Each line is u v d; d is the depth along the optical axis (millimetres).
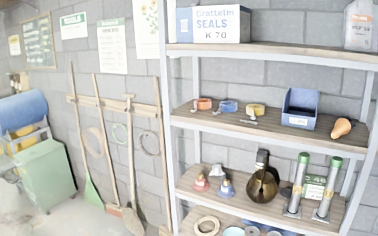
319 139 866
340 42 985
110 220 2243
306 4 1007
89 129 2080
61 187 2375
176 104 1586
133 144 1934
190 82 1479
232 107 1187
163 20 1034
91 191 2411
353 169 1093
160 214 2070
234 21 939
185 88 1511
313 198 1175
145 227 2163
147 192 2053
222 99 1407
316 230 980
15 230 1991
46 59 2230
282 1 1060
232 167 1525
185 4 1321
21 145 2600
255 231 1269
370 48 731
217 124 1073
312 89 1128
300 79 1145
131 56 1649
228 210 1206
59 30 1998
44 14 2019
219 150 1533
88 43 1843
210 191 1311
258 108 1127
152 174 1944
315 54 774
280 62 1170
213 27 986
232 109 1191
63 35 1973
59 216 2255
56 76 2232
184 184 1383
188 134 1617
